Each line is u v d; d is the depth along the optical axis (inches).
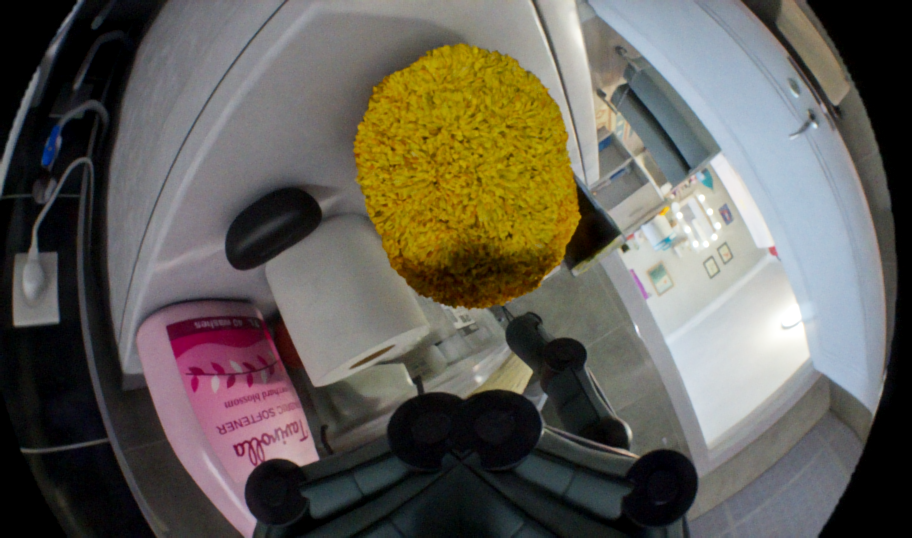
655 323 47.75
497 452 2.19
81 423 5.94
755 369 77.71
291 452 9.34
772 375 65.70
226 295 10.25
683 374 123.96
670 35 31.87
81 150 9.58
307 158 7.22
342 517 2.00
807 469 21.63
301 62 4.77
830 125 11.05
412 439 2.37
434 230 6.28
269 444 8.69
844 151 10.36
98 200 13.57
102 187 12.43
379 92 5.87
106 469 5.98
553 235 6.86
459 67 5.50
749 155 32.60
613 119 108.55
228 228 7.54
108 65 11.79
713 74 29.02
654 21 32.64
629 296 47.54
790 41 10.40
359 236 10.30
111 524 4.49
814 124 13.77
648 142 76.04
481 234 6.36
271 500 1.99
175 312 8.22
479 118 5.44
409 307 10.25
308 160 7.30
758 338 91.42
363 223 10.77
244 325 10.49
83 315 8.12
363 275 9.71
